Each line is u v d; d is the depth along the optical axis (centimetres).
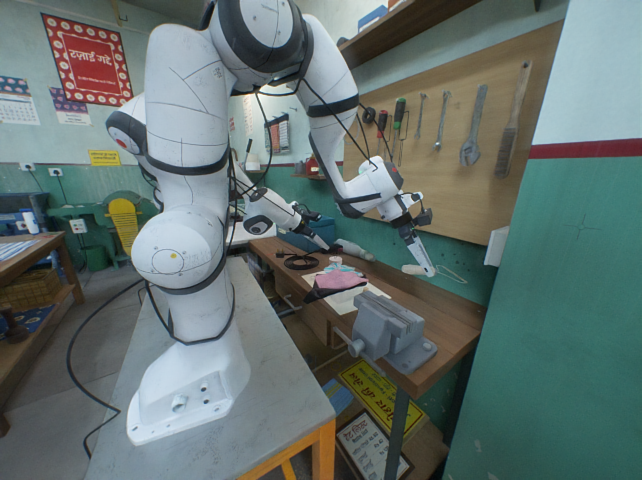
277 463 39.3
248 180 79.2
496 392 53.2
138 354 56.6
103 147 295.5
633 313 34.8
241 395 46.6
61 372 146.8
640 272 33.6
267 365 53.8
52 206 283.8
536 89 54.6
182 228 29.4
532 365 46.5
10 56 239.8
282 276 99.5
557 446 45.2
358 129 101.7
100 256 290.4
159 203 81.5
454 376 86.4
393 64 86.6
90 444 108.8
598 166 35.3
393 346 51.4
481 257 72.0
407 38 79.3
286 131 159.0
